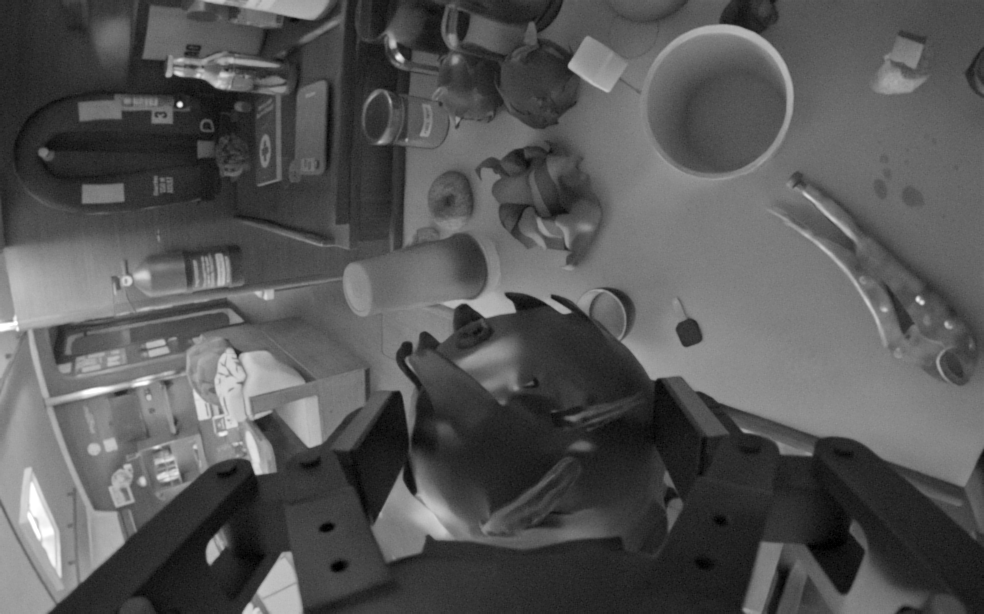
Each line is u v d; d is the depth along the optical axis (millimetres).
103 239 932
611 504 109
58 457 2548
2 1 588
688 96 384
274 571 3281
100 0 753
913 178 264
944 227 252
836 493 59
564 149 511
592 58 318
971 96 215
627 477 111
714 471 69
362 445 96
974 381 244
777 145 277
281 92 789
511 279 604
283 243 1329
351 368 2529
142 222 1000
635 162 451
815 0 285
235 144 997
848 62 281
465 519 114
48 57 711
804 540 66
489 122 585
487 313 647
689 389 105
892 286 280
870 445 314
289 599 3027
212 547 3705
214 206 1139
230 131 1113
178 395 3461
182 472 3594
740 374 403
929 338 261
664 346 461
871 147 284
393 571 57
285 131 863
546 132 524
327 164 744
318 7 652
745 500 54
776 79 303
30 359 2379
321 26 665
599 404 107
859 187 299
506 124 565
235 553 81
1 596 961
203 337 2756
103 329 3940
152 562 54
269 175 922
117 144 885
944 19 214
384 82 688
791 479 68
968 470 247
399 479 2614
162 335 4397
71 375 2747
